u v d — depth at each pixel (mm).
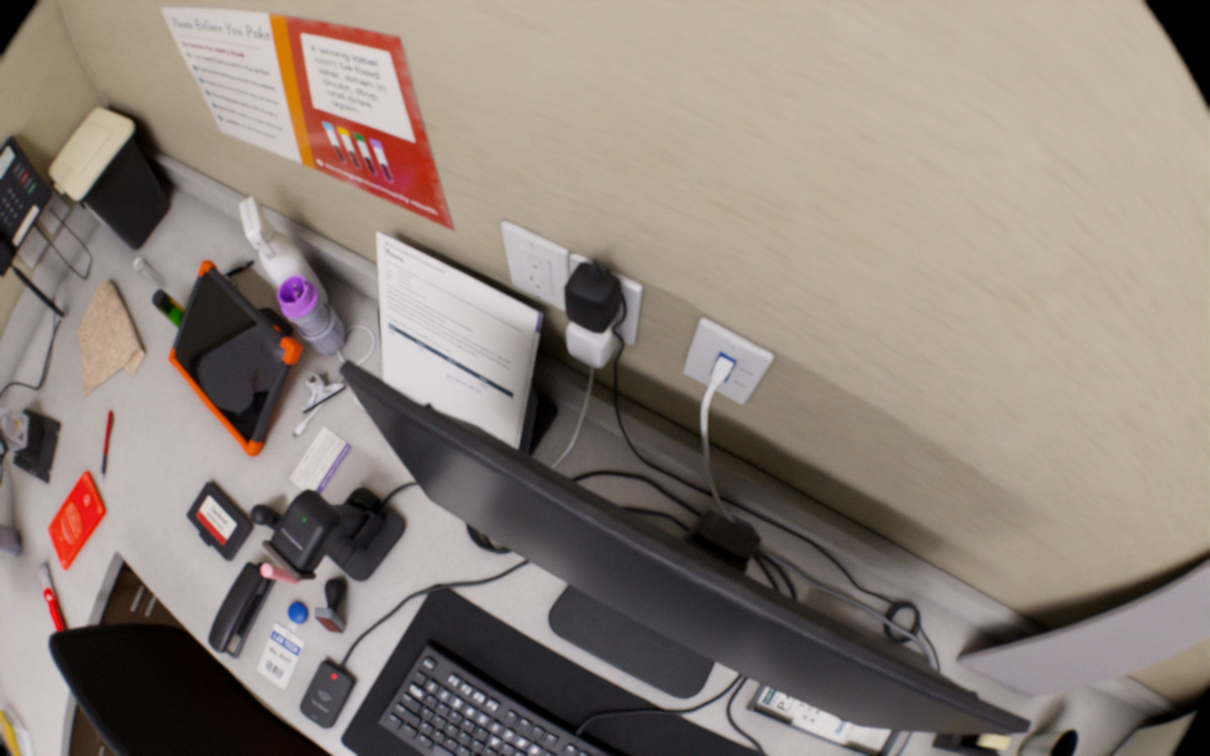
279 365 845
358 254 895
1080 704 730
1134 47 122
